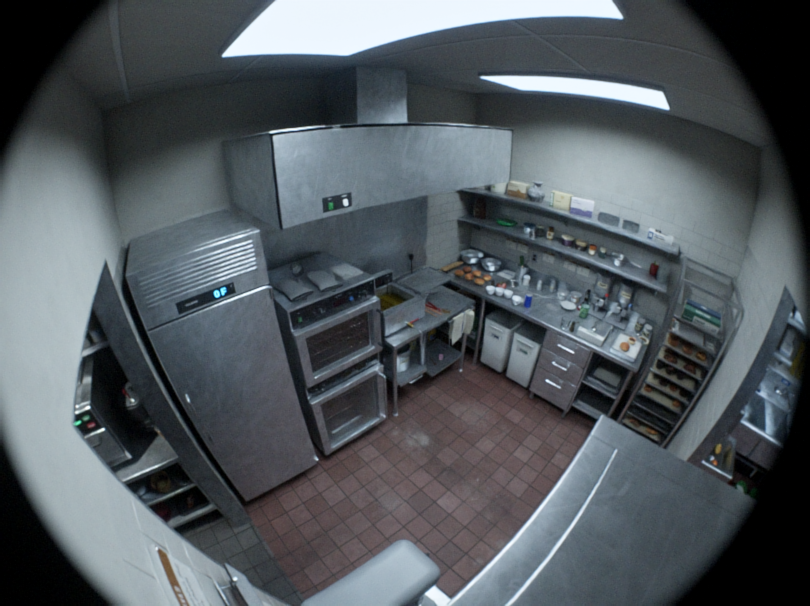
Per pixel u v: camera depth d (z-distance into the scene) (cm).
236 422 170.8
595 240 266.4
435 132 170.5
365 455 257.7
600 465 39.8
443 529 196.3
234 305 148.0
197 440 166.8
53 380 29.4
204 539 173.8
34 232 32.0
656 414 194.0
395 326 261.2
